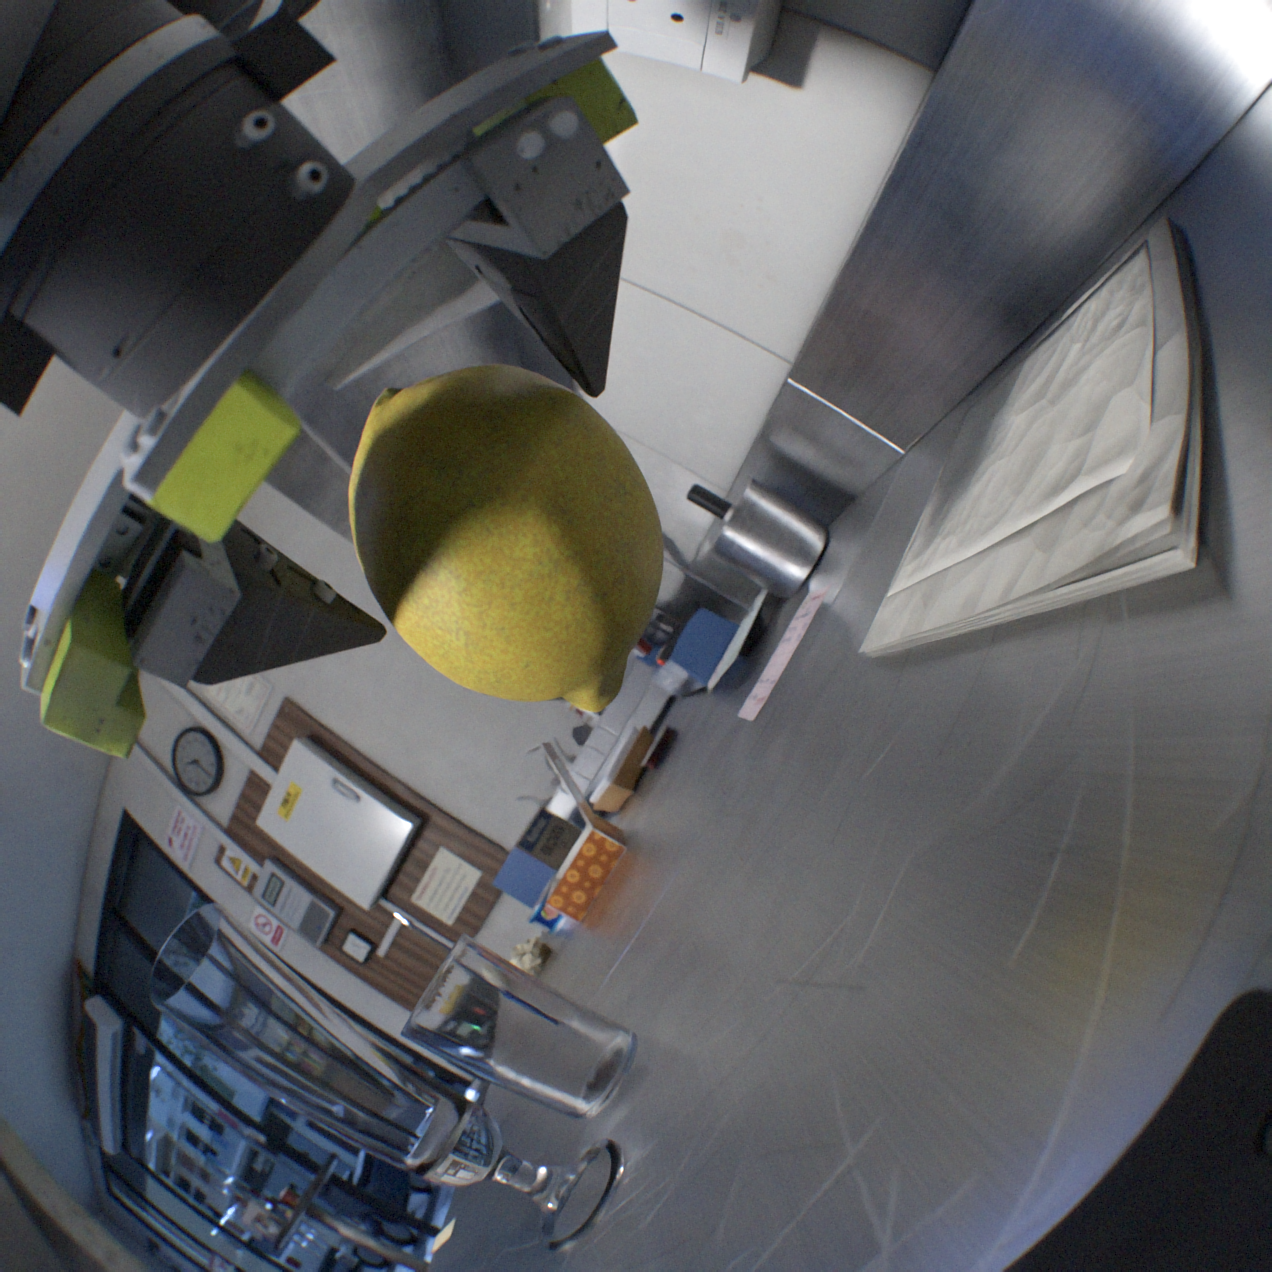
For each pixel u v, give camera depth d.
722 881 0.303
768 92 0.209
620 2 0.148
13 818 1.325
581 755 1.289
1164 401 0.104
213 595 0.098
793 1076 0.132
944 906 0.126
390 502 0.140
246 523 2.076
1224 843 0.055
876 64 0.158
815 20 0.145
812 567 0.568
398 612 0.154
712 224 0.337
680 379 0.554
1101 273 0.178
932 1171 0.067
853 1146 0.091
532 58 0.077
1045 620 0.148
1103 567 0.120
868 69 0.163
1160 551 0.097
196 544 0.100
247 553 0.121
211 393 0.069
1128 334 0.130
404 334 0.402
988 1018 0.087
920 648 0.231
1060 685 0.127
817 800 0.249
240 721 2.000
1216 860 0.055
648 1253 0.109
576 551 0.145
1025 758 0.128
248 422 0.076
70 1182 1.081
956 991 0.102
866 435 0.447
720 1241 0.094
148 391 0.067
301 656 0.141
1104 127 0.103
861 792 0.212
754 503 0.565
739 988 0.202
